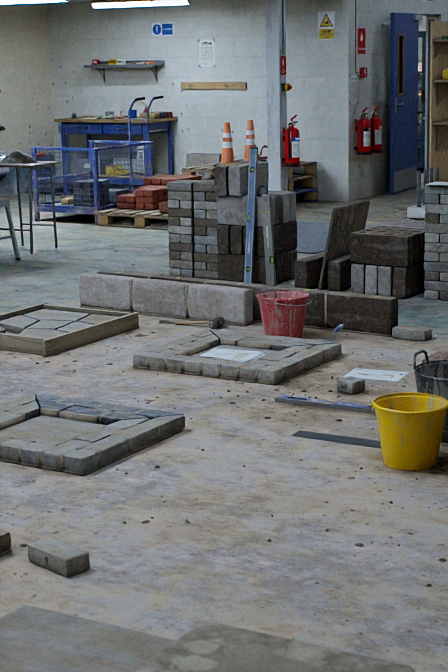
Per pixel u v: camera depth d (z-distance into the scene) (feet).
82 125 52.638
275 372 23.092
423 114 58.845
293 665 10.926
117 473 18.529
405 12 52.134
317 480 18.056
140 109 53.425
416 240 30.657
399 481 17.945
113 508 17.128
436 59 45.470
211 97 51.646
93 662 12.594
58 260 37.196
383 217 44.826
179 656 11.185
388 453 18.473
